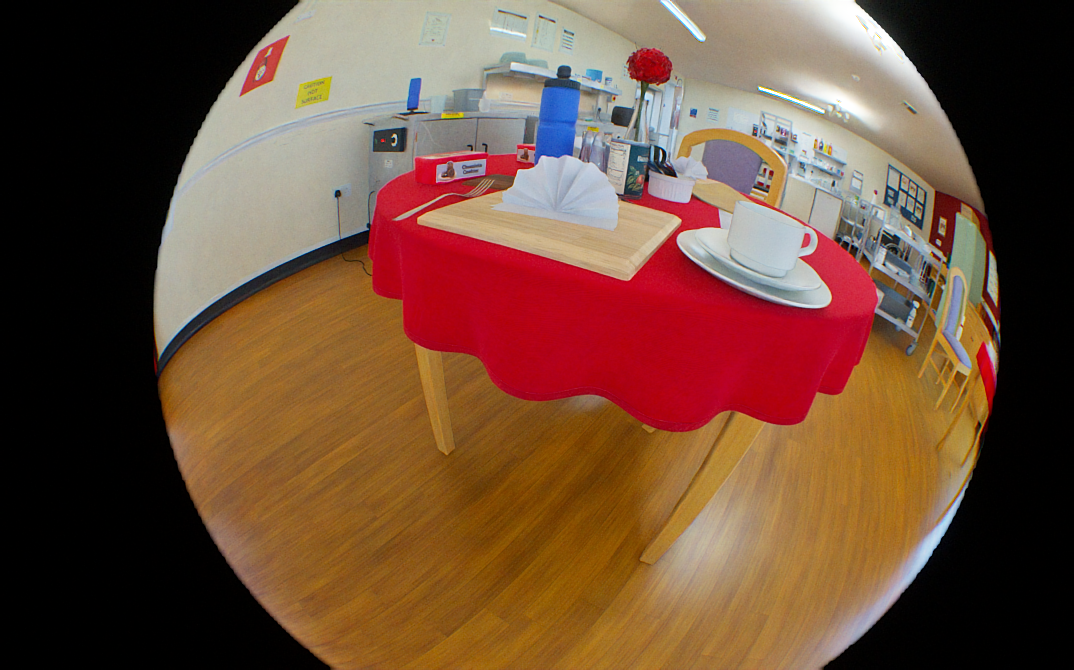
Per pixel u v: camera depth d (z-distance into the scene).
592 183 0.402
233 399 0.836
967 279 1.705
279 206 1.497
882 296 1.938
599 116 4.053
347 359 1.232
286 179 1.458
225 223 1.105
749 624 0.526
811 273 0.337
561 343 0.310
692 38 2.980
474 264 0.314
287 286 1.638
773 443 1.126
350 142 1.777
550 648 0.505
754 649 0.436
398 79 1.805
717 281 0.325
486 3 1.903
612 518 0.861
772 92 4.195
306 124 1.376
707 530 0.827
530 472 0.967
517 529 0.799
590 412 1.207
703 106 5.827
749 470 1.020
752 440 0.452
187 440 0.456
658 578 0.698
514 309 0.307
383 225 0.410
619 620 0.589
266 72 0.744
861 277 0.481
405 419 1.050
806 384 0.313
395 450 0.937
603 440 1.105
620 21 2.899
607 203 0.398
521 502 0.875
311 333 1.320
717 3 1.673
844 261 0.550
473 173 0.616
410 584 0.584
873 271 4.091
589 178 0.398
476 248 0.321
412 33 1.618
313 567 0.494
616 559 0.749
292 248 1.720
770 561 0.706
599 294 0.287
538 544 0.769
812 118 4.610
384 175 1.851
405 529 0.722
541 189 0.407
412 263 0.354
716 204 0.687
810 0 0.780
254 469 0.652
